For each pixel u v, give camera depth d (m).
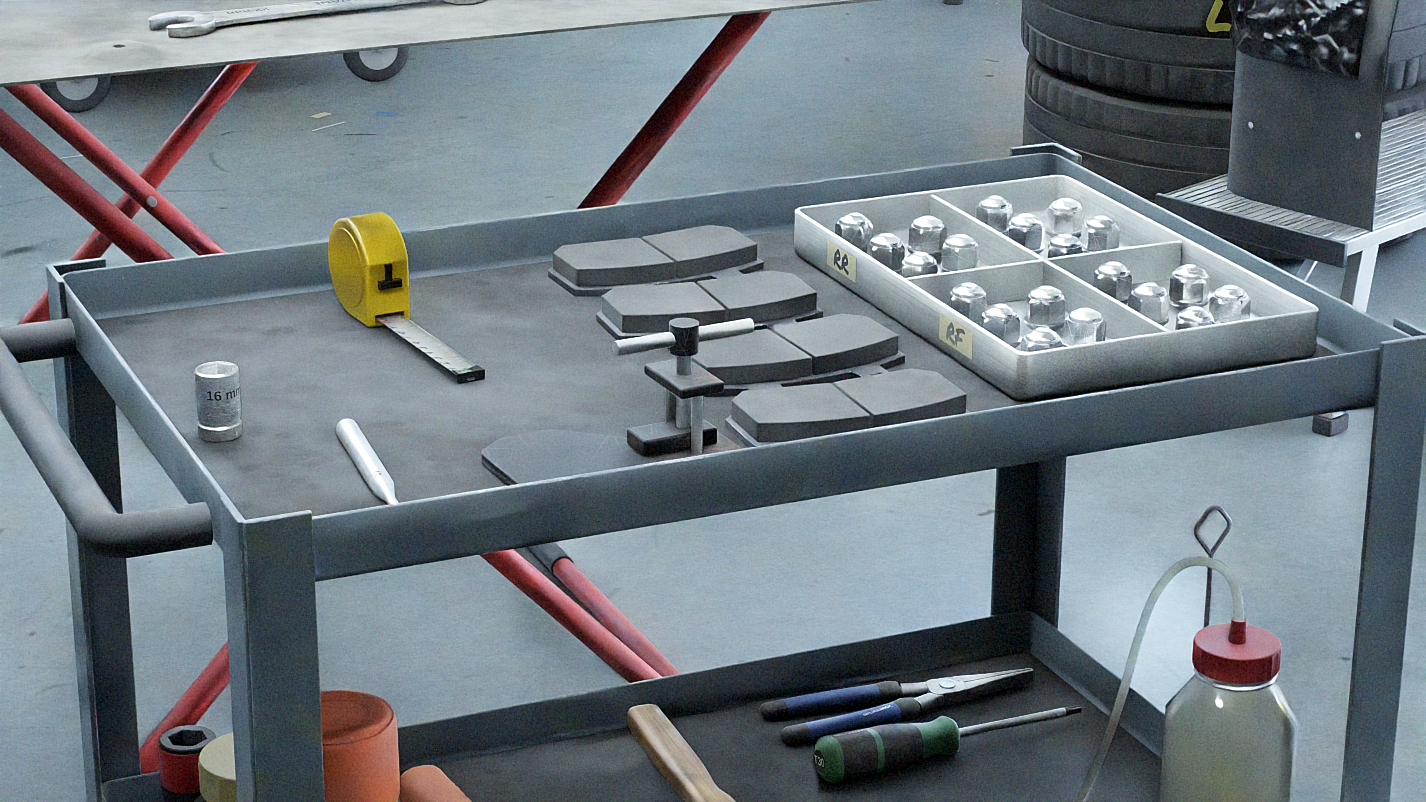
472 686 3.263
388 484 1.558
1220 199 4.032
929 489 3.788
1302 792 3.049
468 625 3.407
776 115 5.419
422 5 2.313
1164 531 3.669
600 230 1.946
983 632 2.175
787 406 1.647
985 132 5.322
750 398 1.658
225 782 1.757
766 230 1.994
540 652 3.342
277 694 1.483
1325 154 3.926
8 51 2.174
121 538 1.483
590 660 3.324
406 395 1.706
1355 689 1.769
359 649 3.347
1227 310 1.791
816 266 1.921
